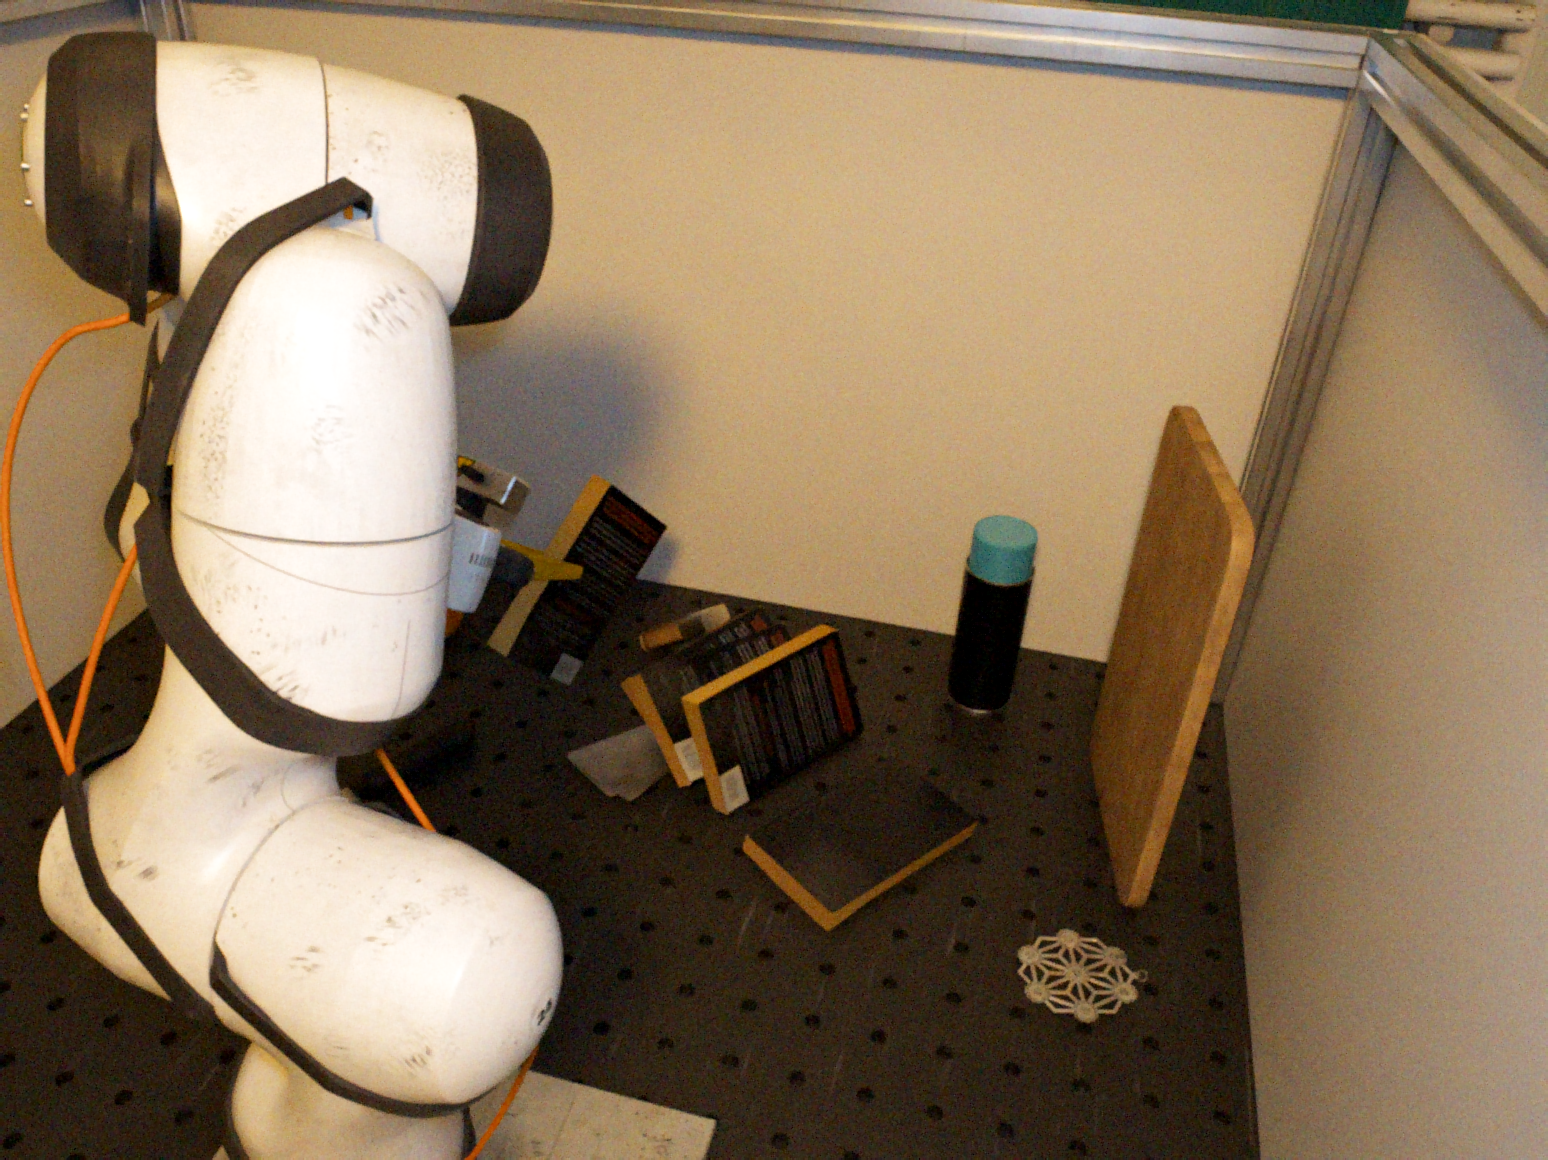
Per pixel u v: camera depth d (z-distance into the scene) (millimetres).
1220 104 982
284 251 433
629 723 1186
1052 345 1128
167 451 449
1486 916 544
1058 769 1152
